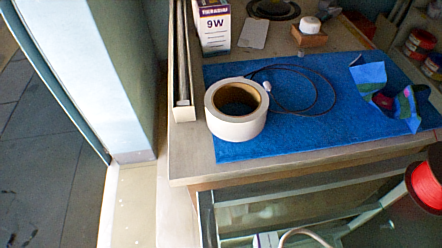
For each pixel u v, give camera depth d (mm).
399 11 1622
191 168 351
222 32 493
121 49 964
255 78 475
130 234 1118
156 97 1607
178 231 1129
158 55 1797
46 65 861
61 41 738
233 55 536
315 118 404
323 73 483
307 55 525
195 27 571
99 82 896
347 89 451
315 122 398
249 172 358
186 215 1180
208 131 395
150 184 1292
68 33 722
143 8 1498
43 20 671
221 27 484
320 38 535
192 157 363
